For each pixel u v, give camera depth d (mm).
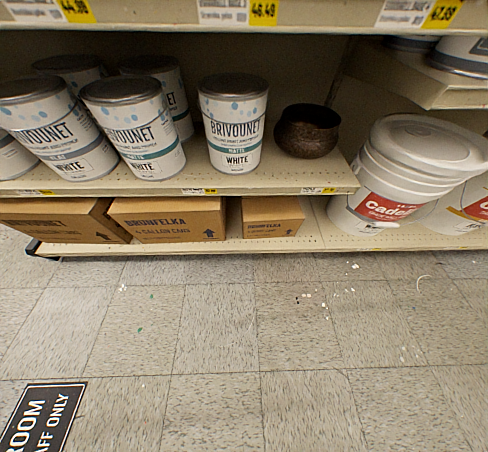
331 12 210
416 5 206
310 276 726
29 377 533
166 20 212
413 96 330
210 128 395
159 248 660
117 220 521
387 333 612
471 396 521
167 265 746
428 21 218
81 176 449
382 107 659
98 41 491
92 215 500
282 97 622
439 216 678
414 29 221
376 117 690
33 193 469
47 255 669
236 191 483
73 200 514
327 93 614
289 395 517
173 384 528
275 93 611
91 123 422
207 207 506
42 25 210
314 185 470
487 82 286
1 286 686
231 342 591
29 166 484
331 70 559
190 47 506
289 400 511
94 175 462
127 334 600
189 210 499
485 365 564
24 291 677
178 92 481
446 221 671
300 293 686
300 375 544
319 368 554
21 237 815
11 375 535
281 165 518
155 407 499
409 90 337
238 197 820
